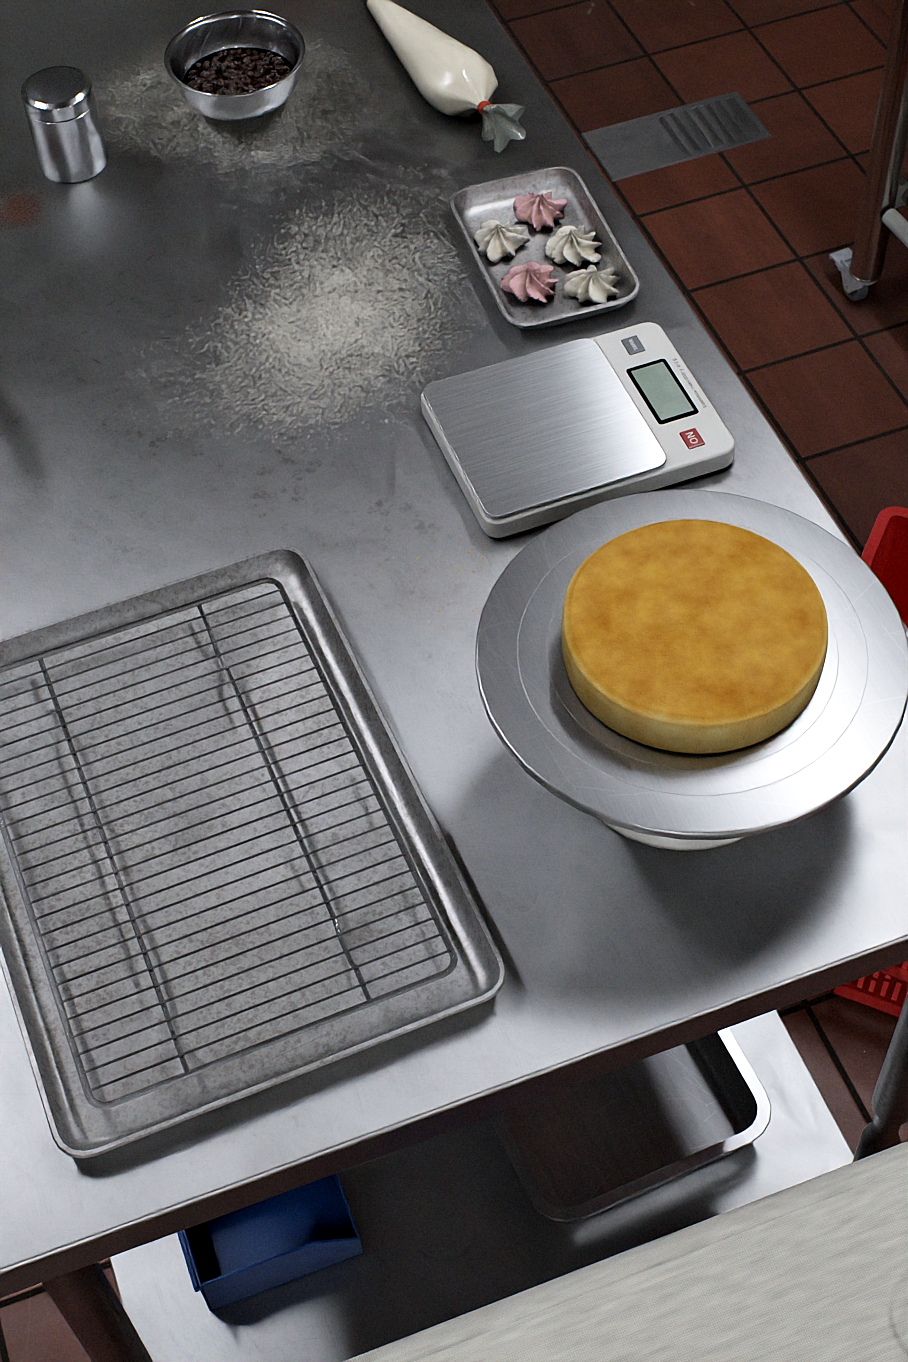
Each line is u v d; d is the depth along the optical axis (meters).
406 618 1.481
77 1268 1.215
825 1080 2.189
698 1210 1.870
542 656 1.292
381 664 1.454
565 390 1.585
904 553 2.473
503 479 1.527
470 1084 1.242
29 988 1.296
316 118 1.867
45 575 1.524
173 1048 1.266
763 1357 1.128
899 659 1.277
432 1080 1.245
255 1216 1.882
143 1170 1.216
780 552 1.288
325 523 1.544
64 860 1.359
